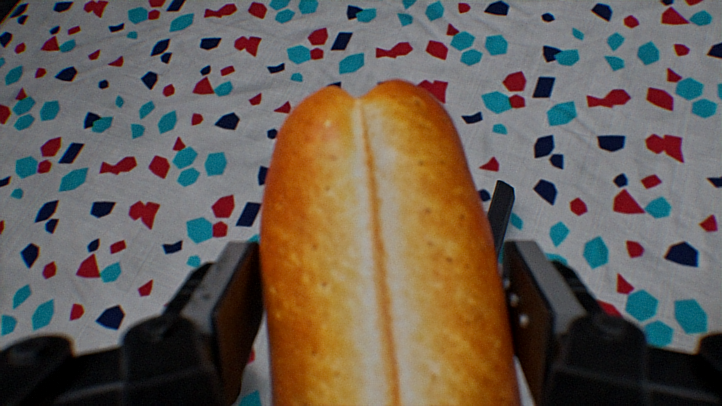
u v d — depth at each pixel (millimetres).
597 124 476
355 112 127
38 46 614
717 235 419
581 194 449
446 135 129
